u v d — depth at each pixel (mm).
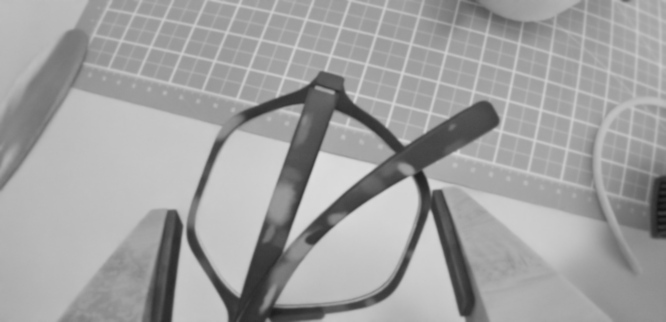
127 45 366
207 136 353
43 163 348
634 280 327
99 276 96
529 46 365
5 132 349
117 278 96
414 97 356
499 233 102
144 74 361
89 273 330
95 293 92
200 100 356
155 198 343
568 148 347
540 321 82
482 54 364
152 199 343
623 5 376
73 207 341
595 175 338
